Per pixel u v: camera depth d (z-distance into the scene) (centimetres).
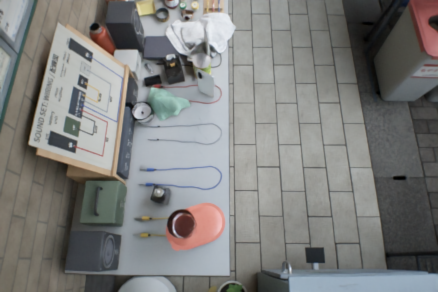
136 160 125.1
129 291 160.5
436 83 187.3
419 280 95.1
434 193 189.9
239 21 236.7
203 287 172.4
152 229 115.6
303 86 216.7
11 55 82.0
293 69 221.6
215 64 140.9
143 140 128.1
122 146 116.1
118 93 118.6
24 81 91.7
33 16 95.2
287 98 213.5
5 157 83.4
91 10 140.0
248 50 227.5
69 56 101.3
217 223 101.9
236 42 230.0
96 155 104.7
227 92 135.9
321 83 217.5
